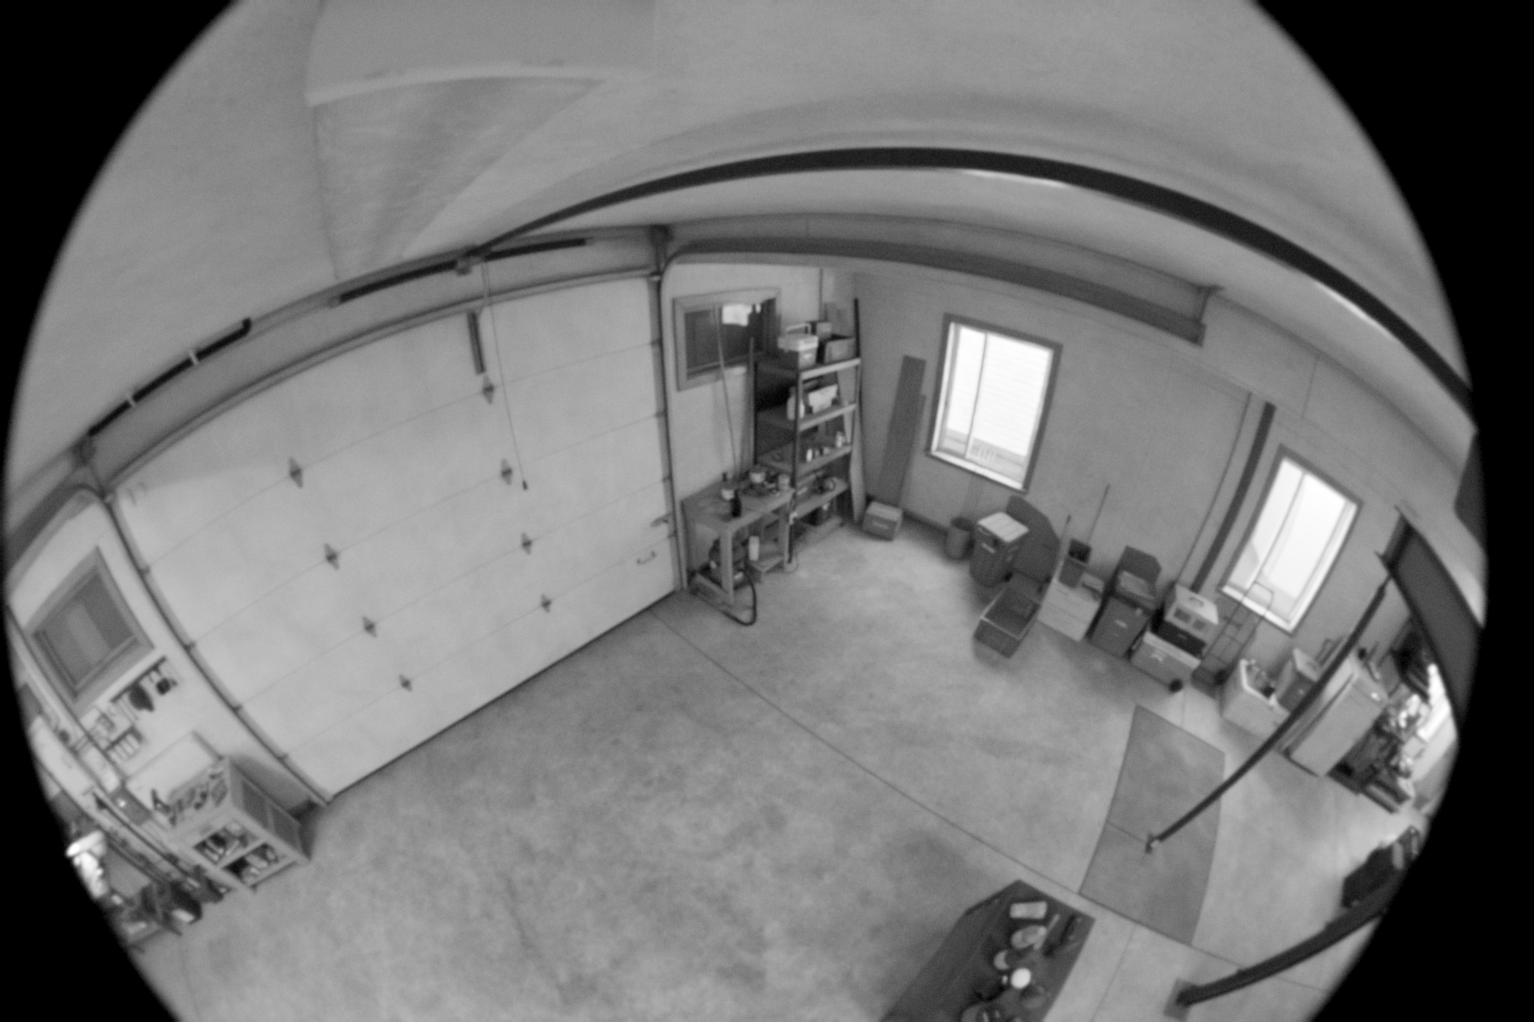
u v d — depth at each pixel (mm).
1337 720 1322
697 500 3917
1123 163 310
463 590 2677
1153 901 1512
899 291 4155
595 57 152
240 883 1134
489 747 2833
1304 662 1818
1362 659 1235
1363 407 472
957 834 2326
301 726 1912
